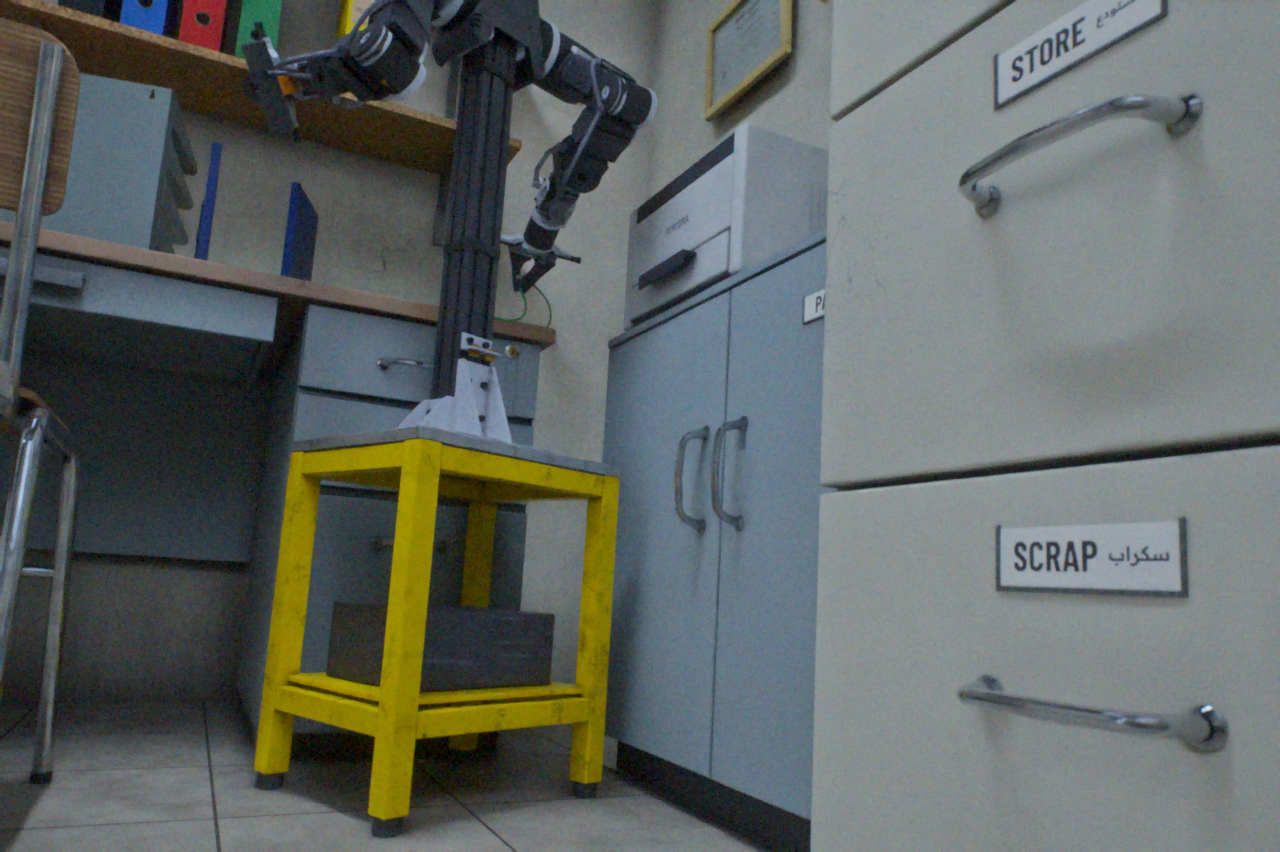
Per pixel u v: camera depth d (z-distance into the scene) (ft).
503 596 5.069
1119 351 1.590
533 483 3.976
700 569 3.946
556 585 7.610
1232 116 1.459
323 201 7.073
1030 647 1.682
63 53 2.869
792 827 3.464
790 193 4.162
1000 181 1.885
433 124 6.649
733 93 6.887
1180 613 1.438
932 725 1.874
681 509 3.923
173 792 3.785
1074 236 1.703
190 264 4.465
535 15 4.689
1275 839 1.278
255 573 5.887
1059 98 1.774
